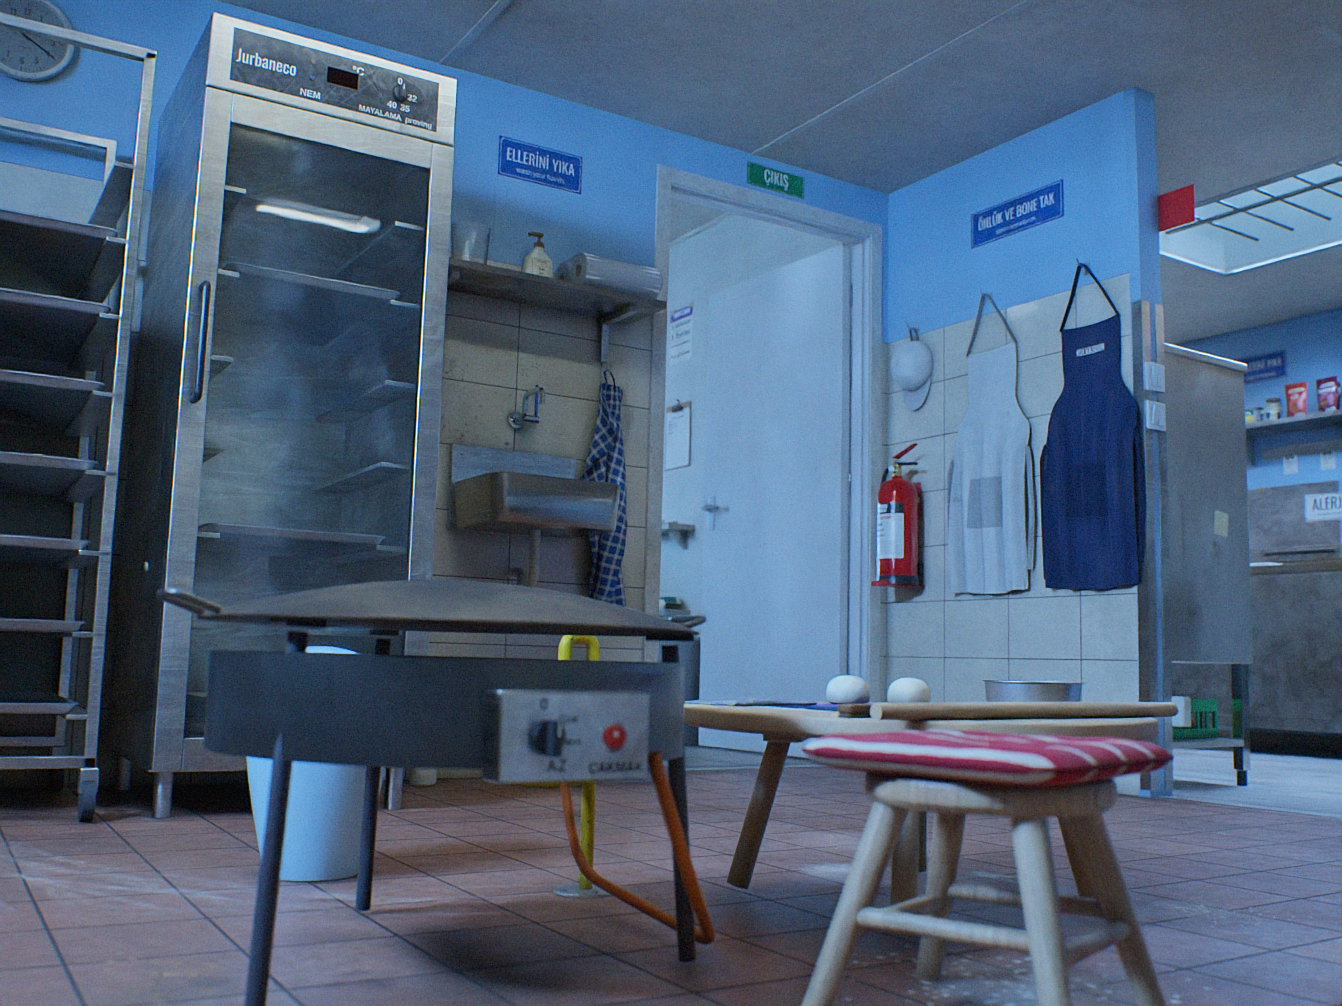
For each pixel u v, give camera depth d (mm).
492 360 3831
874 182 4691
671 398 6063
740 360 5281
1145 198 3813
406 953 1501
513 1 3447
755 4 3431
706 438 5439
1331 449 6044
